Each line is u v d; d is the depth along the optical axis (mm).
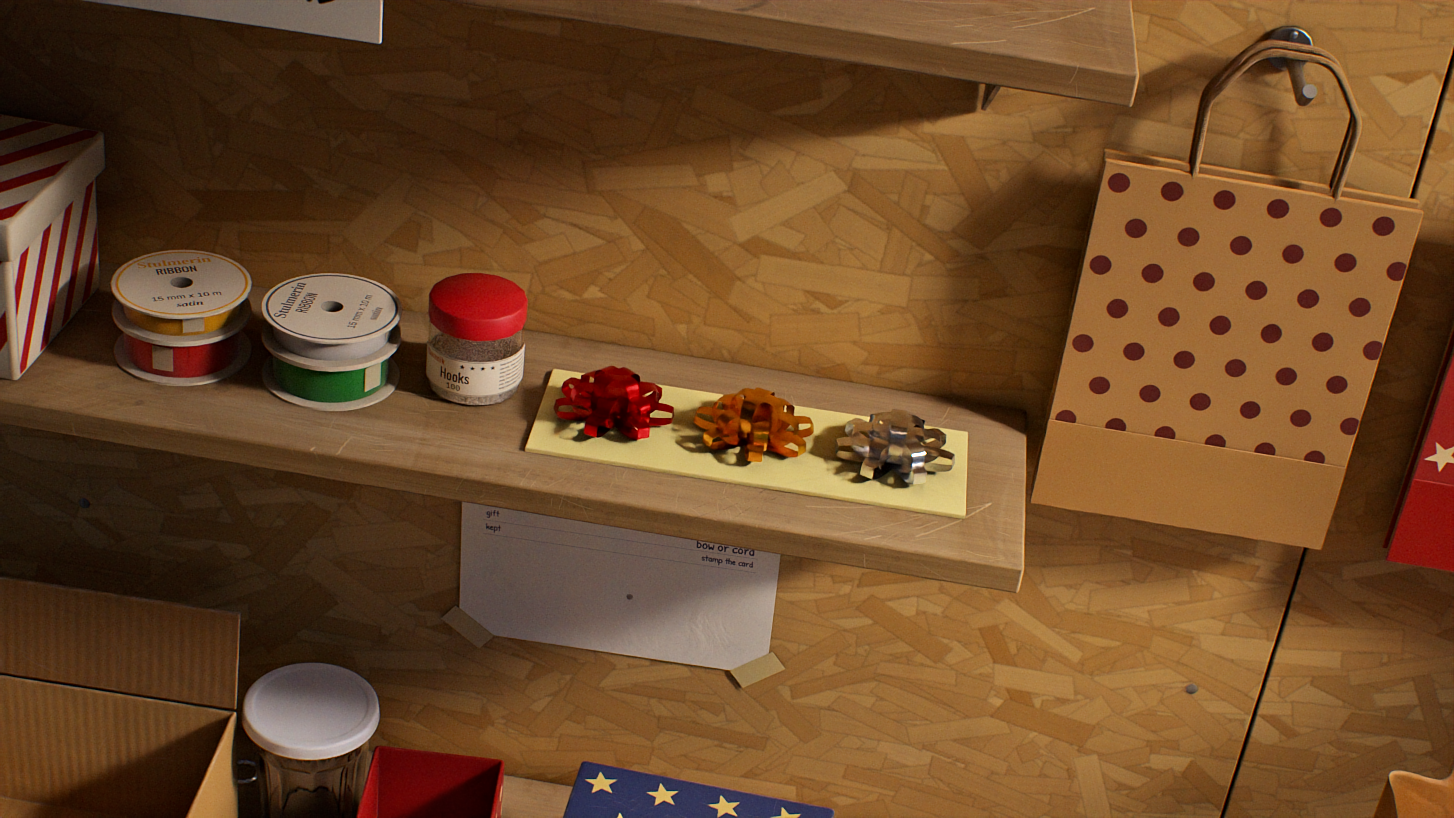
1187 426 1282
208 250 1341
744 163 1267
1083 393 1279
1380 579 1360
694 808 1395
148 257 1270
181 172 1315
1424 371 1281
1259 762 1446
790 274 1301
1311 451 1280
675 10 1021
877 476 1232
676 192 1282
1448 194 1222
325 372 1230
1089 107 1223
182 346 1235
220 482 1432
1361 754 1432
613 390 1246
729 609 1432
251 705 1394
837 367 1330
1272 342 1246
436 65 1259
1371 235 1205
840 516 1205
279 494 1431
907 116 1239
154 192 1325
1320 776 1446
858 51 1020
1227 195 1203
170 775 1415
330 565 1456
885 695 1454
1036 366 1312
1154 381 1269
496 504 1204
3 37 1283
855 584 1411
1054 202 1255
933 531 1203
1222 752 1445
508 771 1530
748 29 1021
